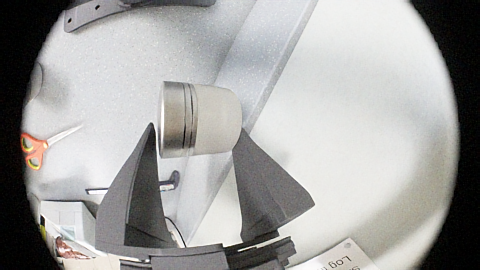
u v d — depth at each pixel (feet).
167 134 0.196
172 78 0.529
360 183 0.286
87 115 0.323
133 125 0.528
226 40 0.551
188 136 0.220
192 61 0.534
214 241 0.859
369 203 0.253
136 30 0.288
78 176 0.371
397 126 0.197
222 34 0.518
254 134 0.581
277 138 0.503
